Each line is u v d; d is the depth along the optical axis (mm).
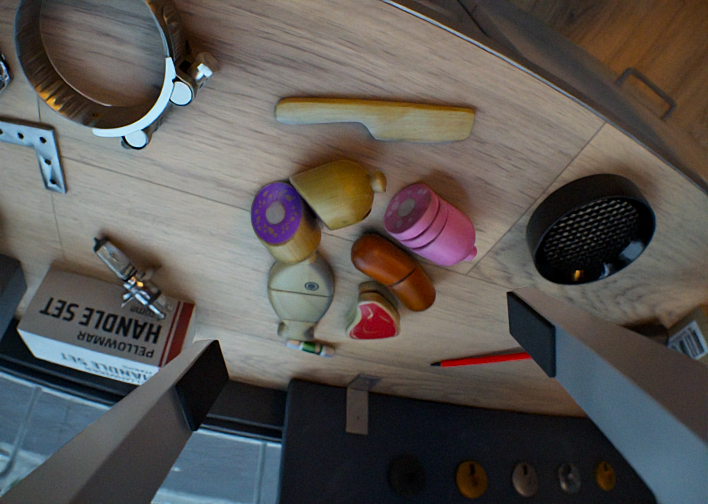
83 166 261
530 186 270
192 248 326
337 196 234
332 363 474
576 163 253
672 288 358
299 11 189
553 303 106
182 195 283
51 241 324
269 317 401
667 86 811
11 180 269
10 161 255
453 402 569
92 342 324
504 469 524
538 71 216
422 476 469
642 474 57
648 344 71
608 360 70
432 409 548
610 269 303
